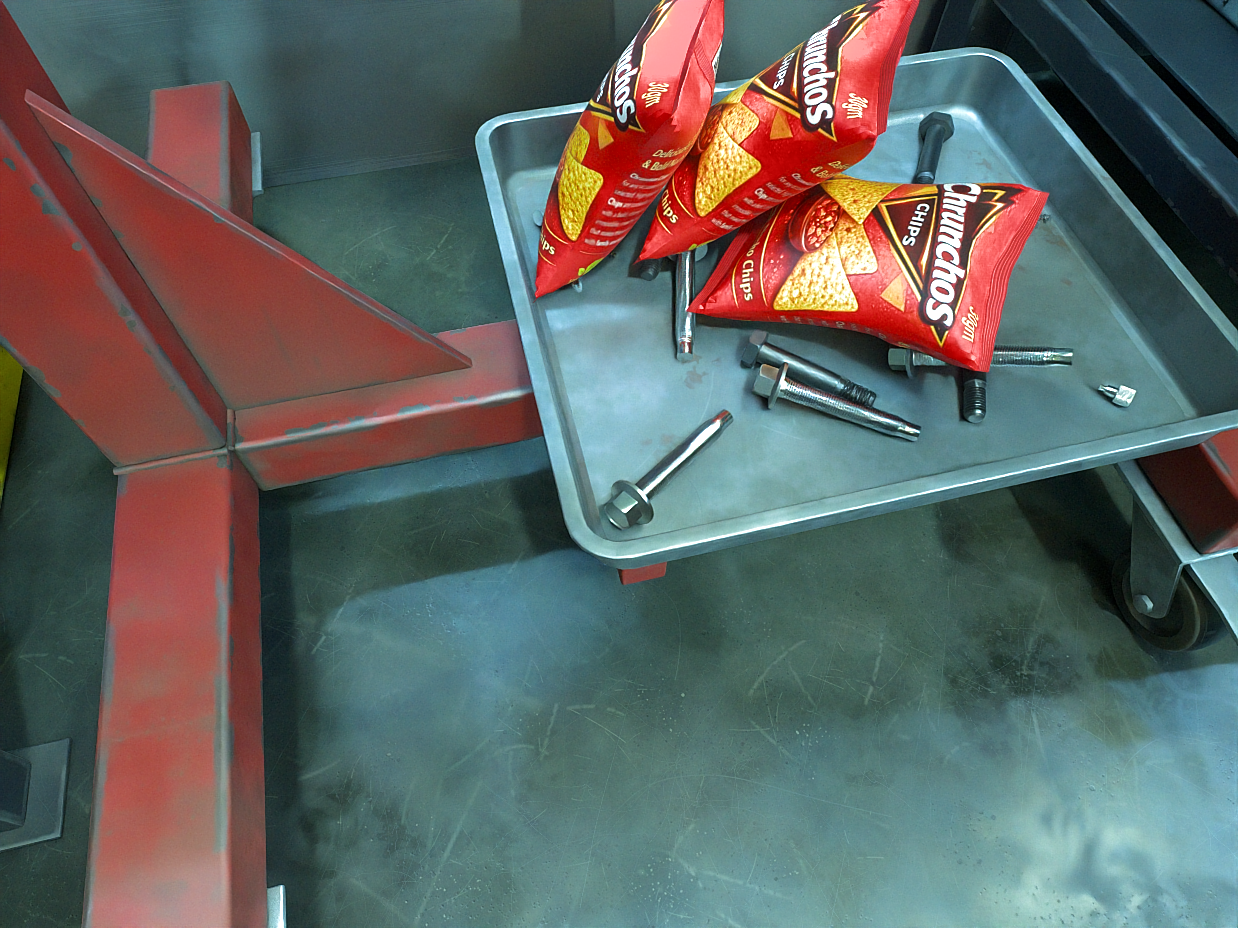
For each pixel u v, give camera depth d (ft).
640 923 1.593
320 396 1.602
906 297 1.439
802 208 1.582
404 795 1.711
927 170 1.874
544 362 1.465
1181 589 1.728
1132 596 1.844
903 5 1.498
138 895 1.152
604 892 1.620
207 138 2.002
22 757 1.733
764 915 1.601
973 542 2.025
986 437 1.547
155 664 1.323
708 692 1.827
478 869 1.640
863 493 1.327
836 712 1.806
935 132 1.931
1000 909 1.610
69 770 1.732
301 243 2.544
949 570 1.985
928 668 1.859
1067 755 1.762
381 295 2.435
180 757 1.249
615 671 1.851
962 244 1.454
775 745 1.769
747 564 1.990
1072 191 1.795
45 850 1.652
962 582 1.969
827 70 1.389
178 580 1.399
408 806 1.700
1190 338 1.573
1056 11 2.210
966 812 1.701
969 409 1.544
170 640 1.344
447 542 2.015
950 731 1.787
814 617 1.921
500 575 1.970
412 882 1.627
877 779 1.734
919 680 1.845
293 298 1.387
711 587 1.958
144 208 1.186
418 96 2.543
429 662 1.859
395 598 1.938
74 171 1.116
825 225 1.533
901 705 1.815
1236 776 1.742
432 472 2.119
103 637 1.884
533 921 1.593
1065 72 2.215
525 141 1.856
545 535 2.027
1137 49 3.055
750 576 1.974
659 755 1.756
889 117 2.025
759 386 1.532
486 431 1.680
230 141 2.012
